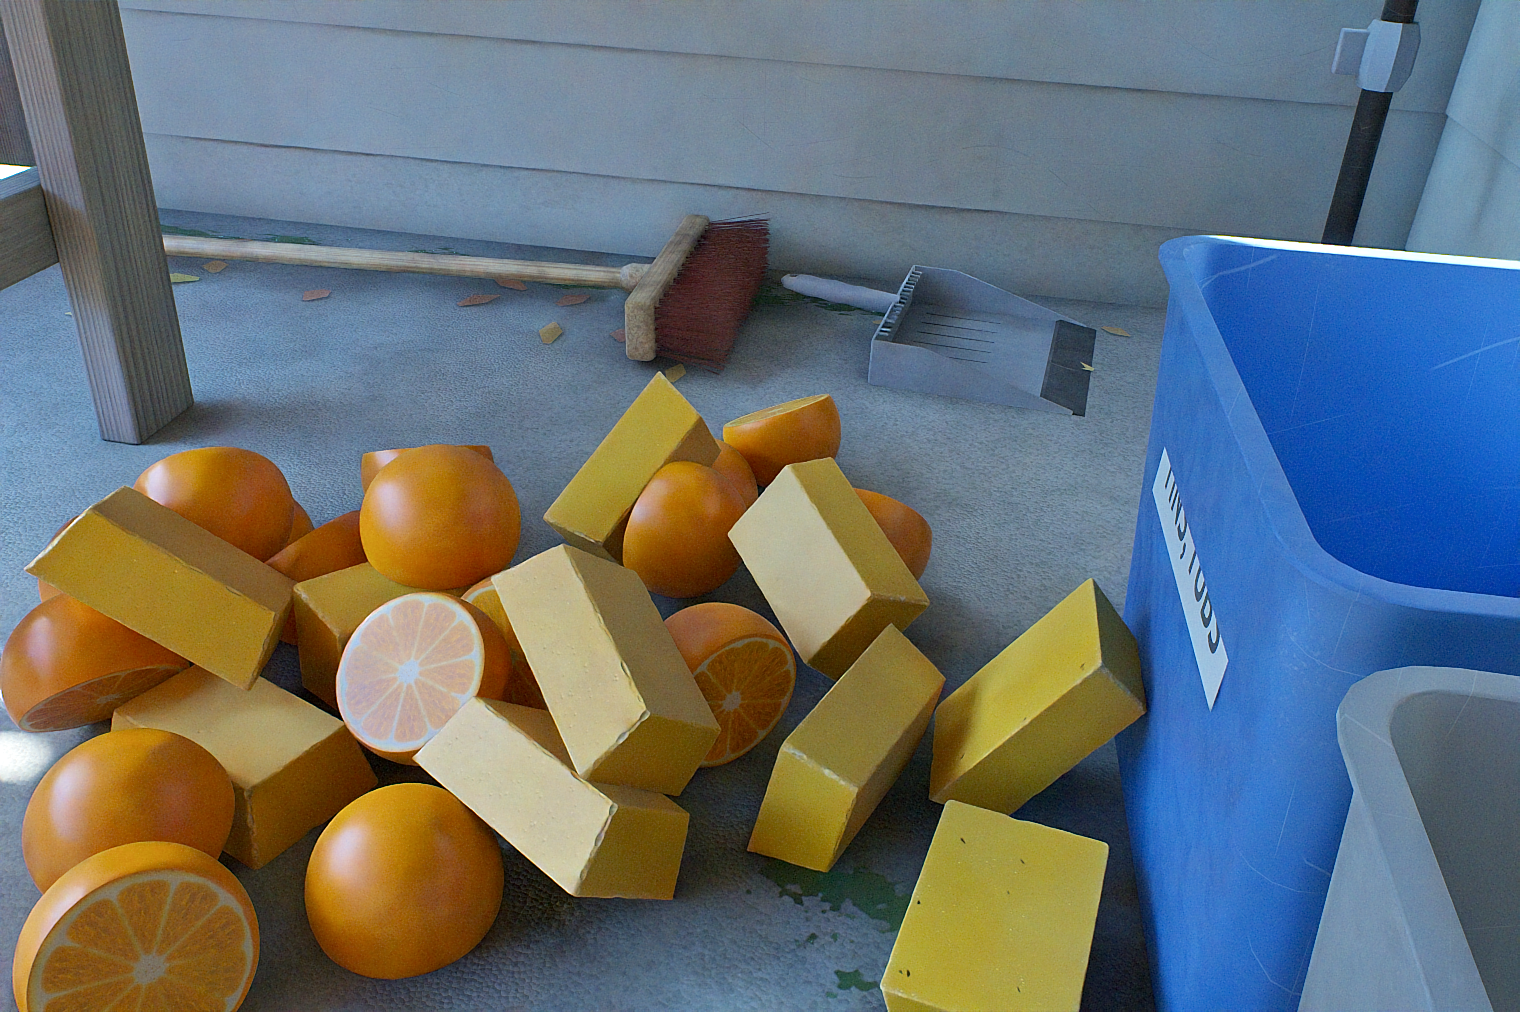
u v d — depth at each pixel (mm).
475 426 1168
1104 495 1108
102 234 1022
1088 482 1128
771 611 929
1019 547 1025
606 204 1579
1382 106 1205
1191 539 616
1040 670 723
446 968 640
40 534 974
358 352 1301
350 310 1399
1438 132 1383
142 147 1058
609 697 650
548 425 1176
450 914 627
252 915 588
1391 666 423
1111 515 1077
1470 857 384
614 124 1525
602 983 637
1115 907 696
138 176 1058
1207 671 555
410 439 1139
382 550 774
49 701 716
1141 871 691
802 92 1473
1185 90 1400
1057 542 1034
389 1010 617
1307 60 1368
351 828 634
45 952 538
